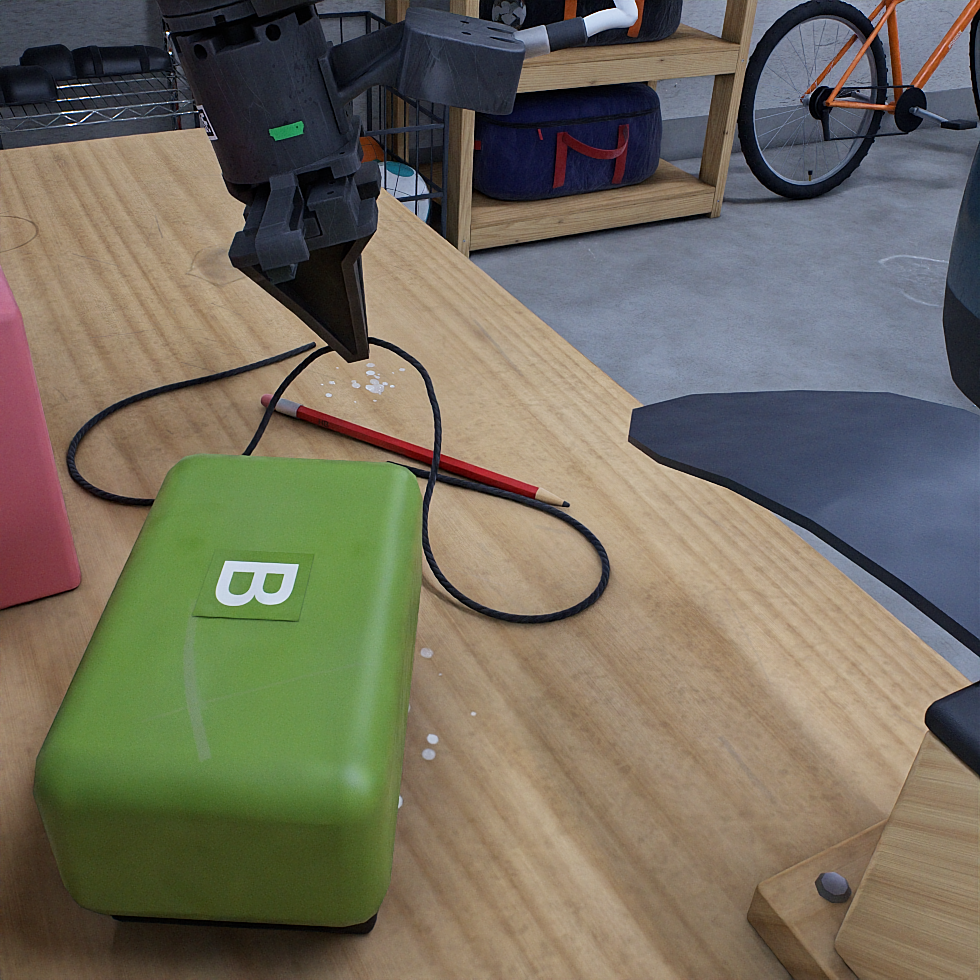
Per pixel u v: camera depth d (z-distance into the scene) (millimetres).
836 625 433
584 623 427
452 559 456
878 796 362
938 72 4096
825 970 290
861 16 3265
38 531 404
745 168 3693
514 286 2803
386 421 545
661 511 492
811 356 2560
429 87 401
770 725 387
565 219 3020
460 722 382
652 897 327
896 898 263
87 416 535
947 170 3800
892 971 271
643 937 315
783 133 3890
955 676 412
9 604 415
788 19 3150
